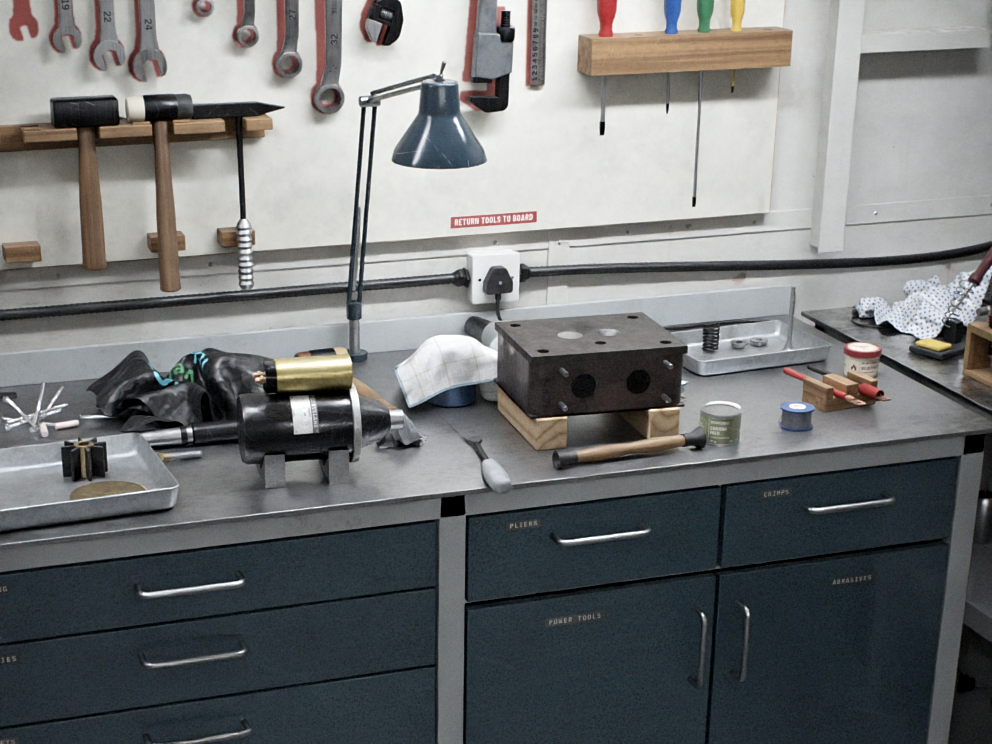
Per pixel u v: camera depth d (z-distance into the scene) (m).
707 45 3.151
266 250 3.098
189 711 2.622
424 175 3.137
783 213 3.402
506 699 2.784
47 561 2.474
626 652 2.822
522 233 3.253
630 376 2.753
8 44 2.850
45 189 2.946
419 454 2.740
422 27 3.045
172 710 2.613
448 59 3.078
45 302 3.034
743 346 3.233
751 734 2.955
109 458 2.708
